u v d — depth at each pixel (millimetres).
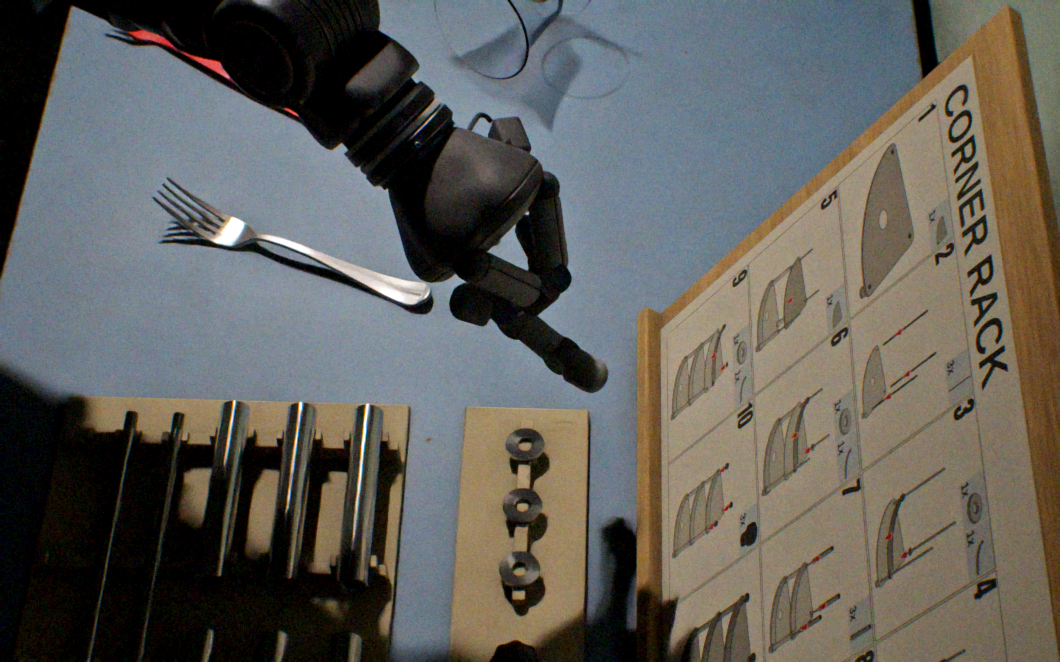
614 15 1476
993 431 935
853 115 1413
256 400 1259
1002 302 964
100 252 1334
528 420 1243
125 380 1268
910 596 946
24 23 2547
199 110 1415
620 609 1166
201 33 1044
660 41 1459
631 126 1406
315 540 1189
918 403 996
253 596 1166
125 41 1459
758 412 1129
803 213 1163
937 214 1040
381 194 1366
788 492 1072
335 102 1031
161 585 1170
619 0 1486
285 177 1376
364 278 1314
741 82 1433
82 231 1345
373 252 1334
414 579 1179
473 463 1223
